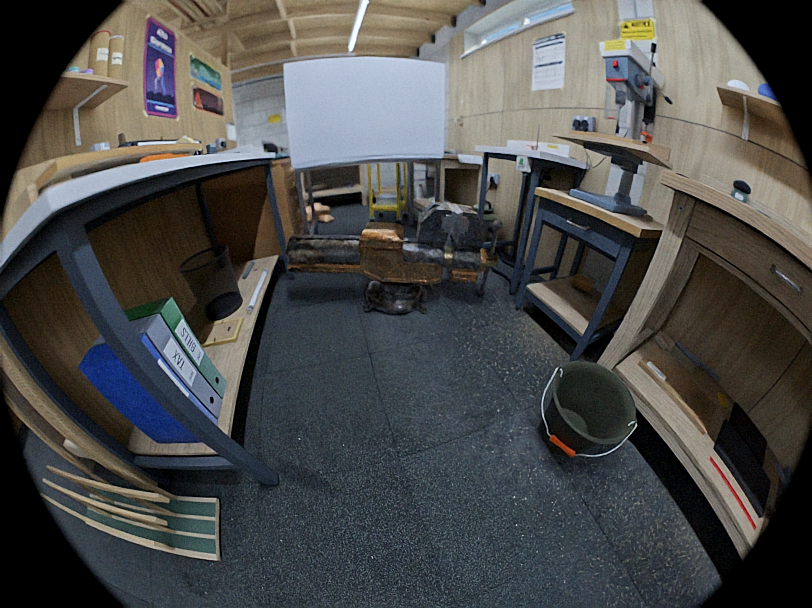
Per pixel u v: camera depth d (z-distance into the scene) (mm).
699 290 606
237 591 258
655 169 679
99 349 266
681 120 444
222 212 1301
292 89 1035
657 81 414
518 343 1126
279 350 1083
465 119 2041
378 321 1274
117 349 195
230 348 788
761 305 304
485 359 1051
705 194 274
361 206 3506
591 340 912
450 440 748
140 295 631
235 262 1528
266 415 791
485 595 326
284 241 1483
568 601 250
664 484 438
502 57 1259
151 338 347
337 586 349
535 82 1123
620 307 1070
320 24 1453
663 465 499
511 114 1463
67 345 237
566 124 1070
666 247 446
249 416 776
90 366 228
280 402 847
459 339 1160
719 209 267
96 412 295
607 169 939
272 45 1641
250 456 494
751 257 199
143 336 321
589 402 728
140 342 238
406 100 1285
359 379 965
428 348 1114
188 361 474
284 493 562
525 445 707
